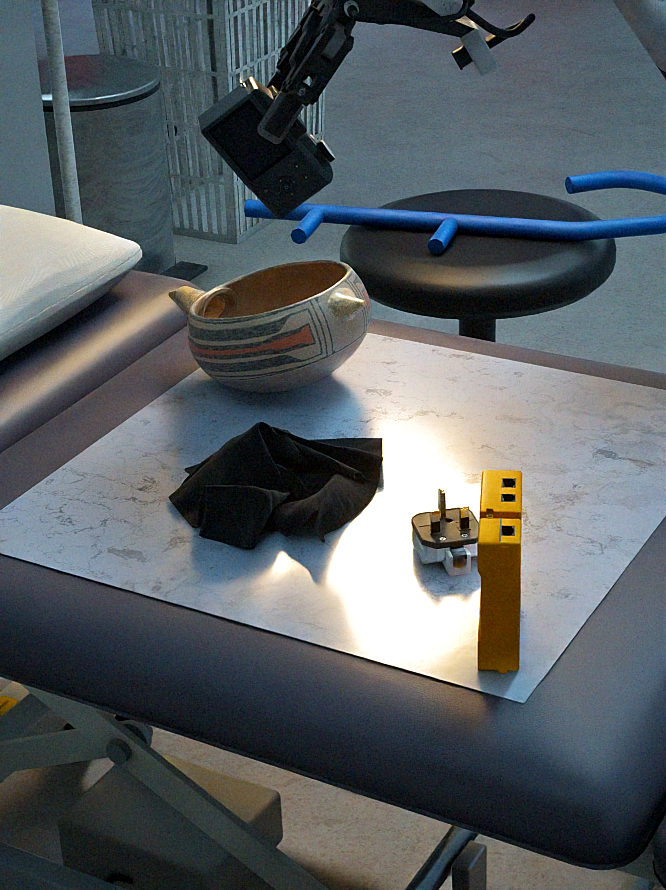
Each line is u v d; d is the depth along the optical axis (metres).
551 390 1.549
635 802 1.082
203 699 1.199
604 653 1.193
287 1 3.480
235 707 1.188
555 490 1.391
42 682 1.267
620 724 1.127
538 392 1.547
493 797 1.101
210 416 1.529
